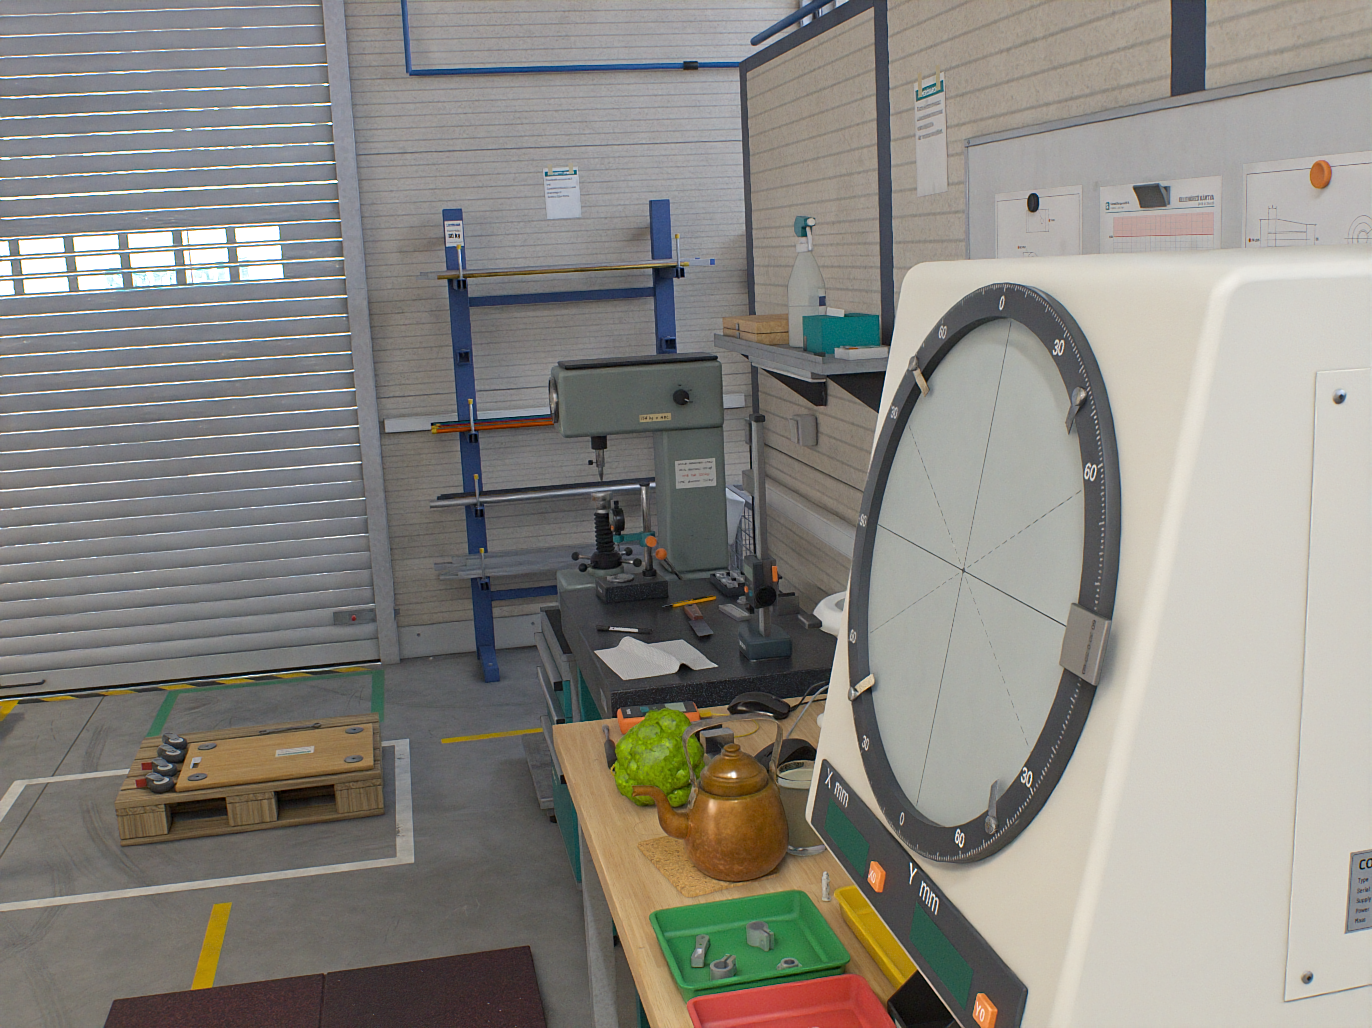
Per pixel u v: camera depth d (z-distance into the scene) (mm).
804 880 1790
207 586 5714
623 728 2358
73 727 5250
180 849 4091
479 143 5661
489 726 5063
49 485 5513
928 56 2488
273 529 5725
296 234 5529
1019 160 2145
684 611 3058
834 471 3269
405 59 5481
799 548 3624
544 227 5779
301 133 5462
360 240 5563
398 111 5573
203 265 5481
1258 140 1545
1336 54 1416
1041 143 2067
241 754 4410
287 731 4678
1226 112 1600
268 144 5449
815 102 3159
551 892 3717
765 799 1771
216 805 4395
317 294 5590
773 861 1775
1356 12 1380
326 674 5798
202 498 5643
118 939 3542
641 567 3824
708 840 1762
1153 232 1782
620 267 5448
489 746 4855
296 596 5798
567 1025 3063
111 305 5432
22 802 4508
